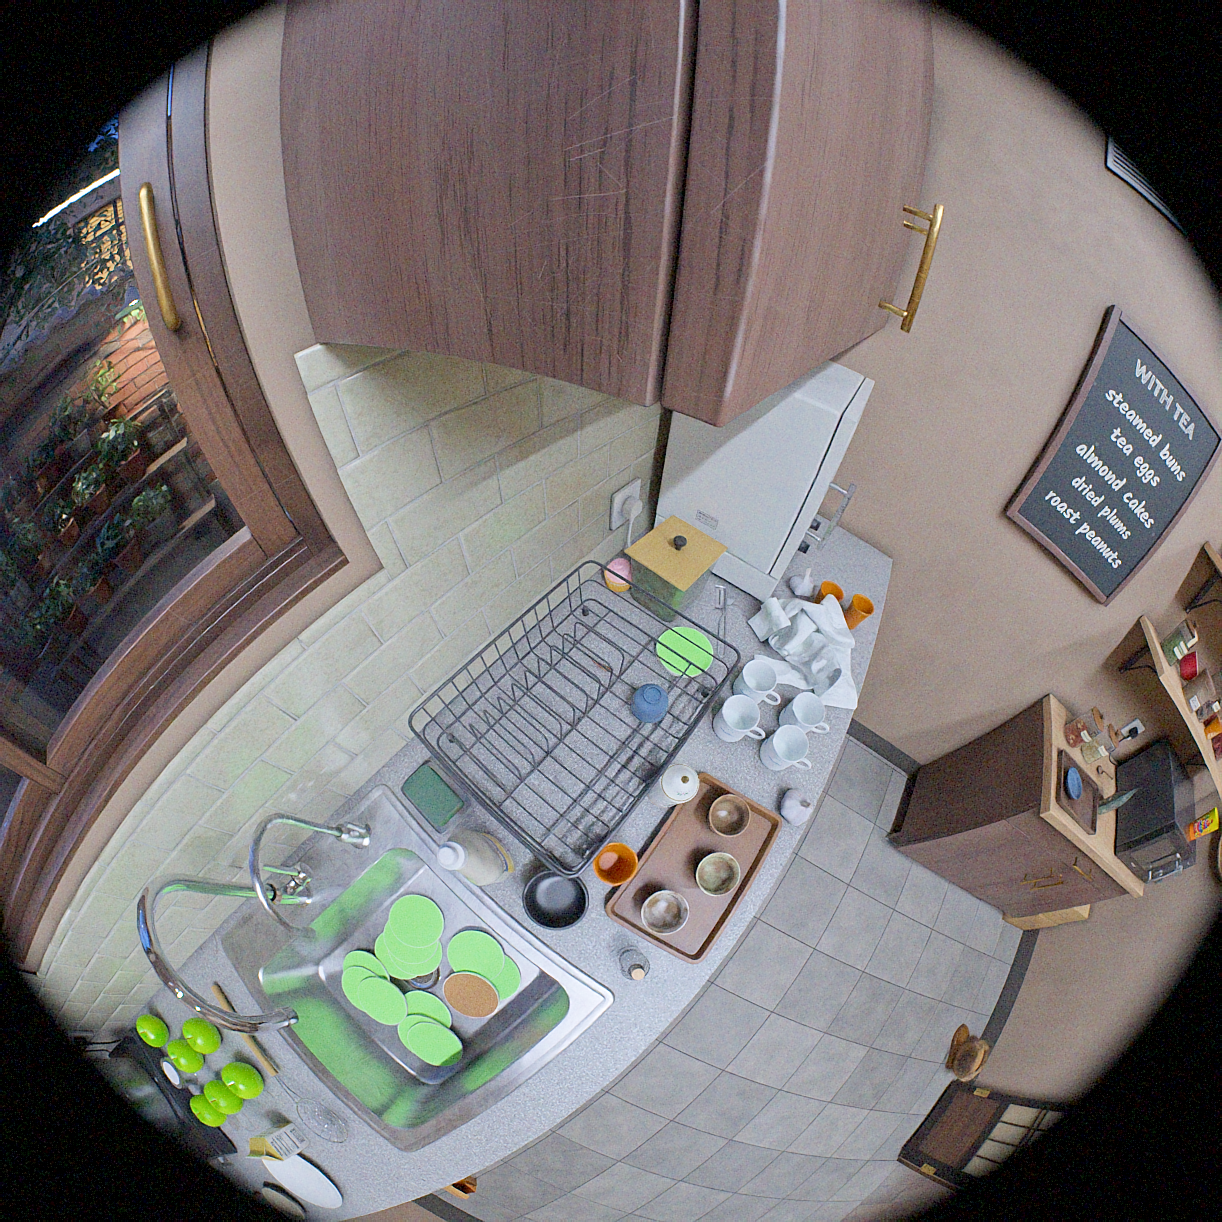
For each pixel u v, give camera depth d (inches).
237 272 4.48
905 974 29.65
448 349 4.71
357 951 17.14
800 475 21.81
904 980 28.95
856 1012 27.43
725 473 25.58
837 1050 23.38
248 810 12.69
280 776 14.18
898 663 43.54
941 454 26.13
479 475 16.68
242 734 11.45
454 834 14.88
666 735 24.26
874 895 40.22
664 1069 25.65
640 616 30.18
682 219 2.02
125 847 5.64
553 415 18.21
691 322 2.67
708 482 27.05
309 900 14.84
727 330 2.54
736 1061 25.49
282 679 12.58
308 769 15.82
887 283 10.76
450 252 3.36
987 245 10.56
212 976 8.37
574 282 2.93
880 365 25.38
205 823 10.20
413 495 14.28
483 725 24.14
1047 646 24.96
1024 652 27.88
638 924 16.64
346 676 15.90
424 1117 6.71
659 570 26.27
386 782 21.02
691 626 29.76
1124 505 11.64
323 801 17.74
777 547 26.54
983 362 17.90
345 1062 8.66
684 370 3.04
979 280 13.39
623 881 16.31
